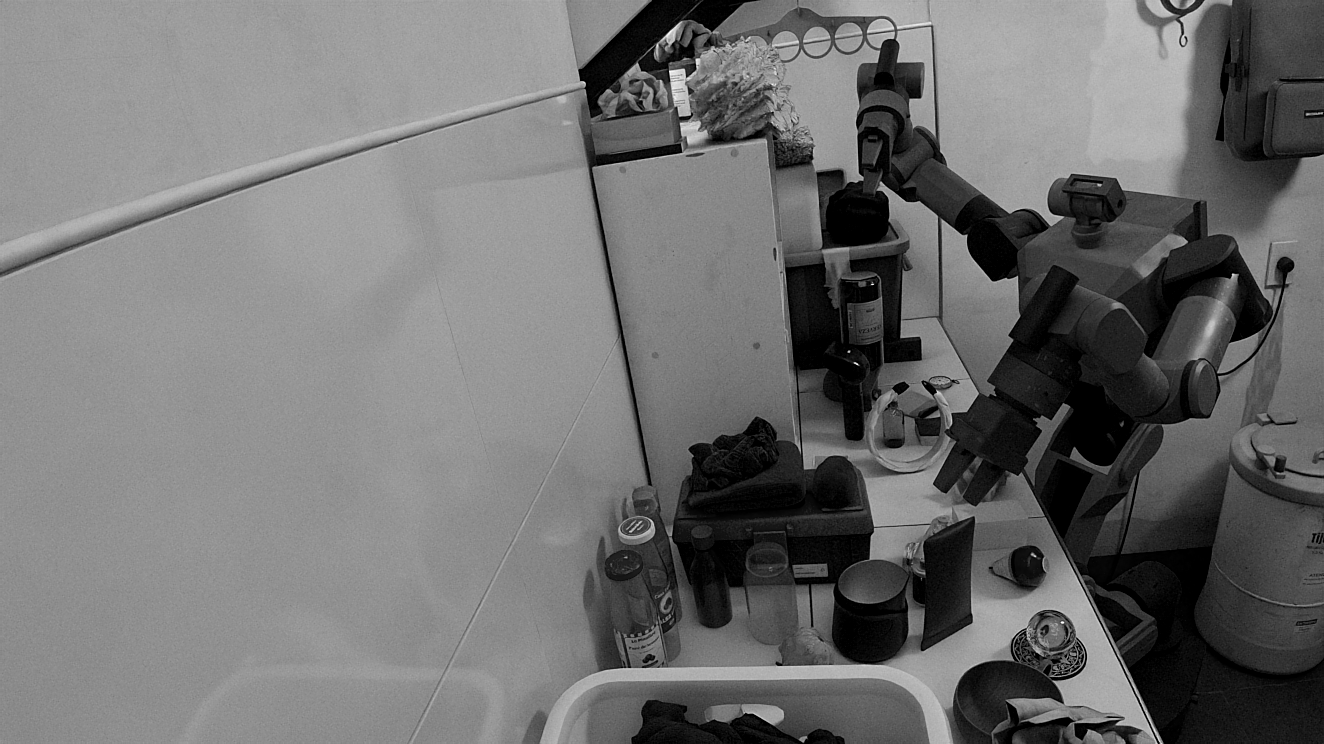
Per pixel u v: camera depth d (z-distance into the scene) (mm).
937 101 1730
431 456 547
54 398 260
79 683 256
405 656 487
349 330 459
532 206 807
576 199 976
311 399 417
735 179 1023
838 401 1602
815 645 890
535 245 806
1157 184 1725
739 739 639
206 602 326
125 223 298
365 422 468
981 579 1036
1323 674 1723
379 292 496
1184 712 1594
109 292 289
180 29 339
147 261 309
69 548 260
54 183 270
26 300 251
